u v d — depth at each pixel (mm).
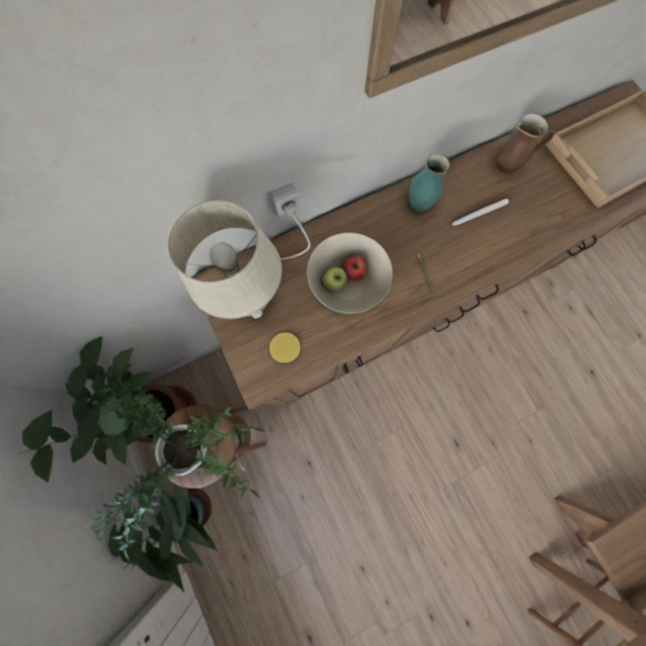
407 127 986
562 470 1817
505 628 1645
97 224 773
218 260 767
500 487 1797
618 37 1061
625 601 1293
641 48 1185
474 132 1181
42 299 908
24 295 861
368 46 689
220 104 654
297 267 1139
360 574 1701
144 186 742
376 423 1873
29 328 991
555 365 1950
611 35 1034
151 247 934
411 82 834
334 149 927
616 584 1299
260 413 1884
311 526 1752
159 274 1065
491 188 1213
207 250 1073
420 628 1645
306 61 657
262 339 1082
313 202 1112
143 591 1390
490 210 1175
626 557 1315
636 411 1890
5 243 700
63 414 1437
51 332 1063
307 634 1638
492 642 1631
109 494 1475
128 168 684
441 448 1843
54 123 545
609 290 2058
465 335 1990
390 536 1742
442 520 1760
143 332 1367
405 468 1819
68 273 868
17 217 661
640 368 1947
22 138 542
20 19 420
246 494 1787
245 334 1085
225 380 1925
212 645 1467
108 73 519
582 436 1859
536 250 1157
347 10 604
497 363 1952
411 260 1146
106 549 1312
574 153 1174
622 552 1319
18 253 738
